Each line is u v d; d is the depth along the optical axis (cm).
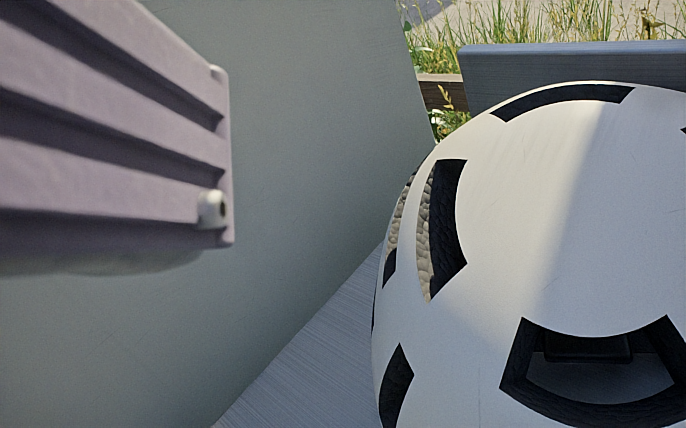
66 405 30.2
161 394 34.8
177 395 35.8
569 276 15.5
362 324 31.6
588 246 15.8
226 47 32.5
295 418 27.9
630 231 15.6
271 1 34.1
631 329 13.9
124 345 32.0
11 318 27.0
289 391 29.5
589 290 14.9
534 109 21.7
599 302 14.6
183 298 34.4
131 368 32.7
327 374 29.5
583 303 14.8
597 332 14.1
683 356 13.7
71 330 29.4
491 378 15.0
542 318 15.1
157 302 33.0
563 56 32.9
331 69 39.3
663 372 22.8
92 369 30.9
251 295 38.6
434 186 22.4
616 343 22.8
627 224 15.8
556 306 15.1
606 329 14.1
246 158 35.5
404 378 19.9
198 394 37.1
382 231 48.5
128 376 32.7
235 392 39.7
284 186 38.6
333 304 33.9
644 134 18.1
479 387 15.2
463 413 15.3
